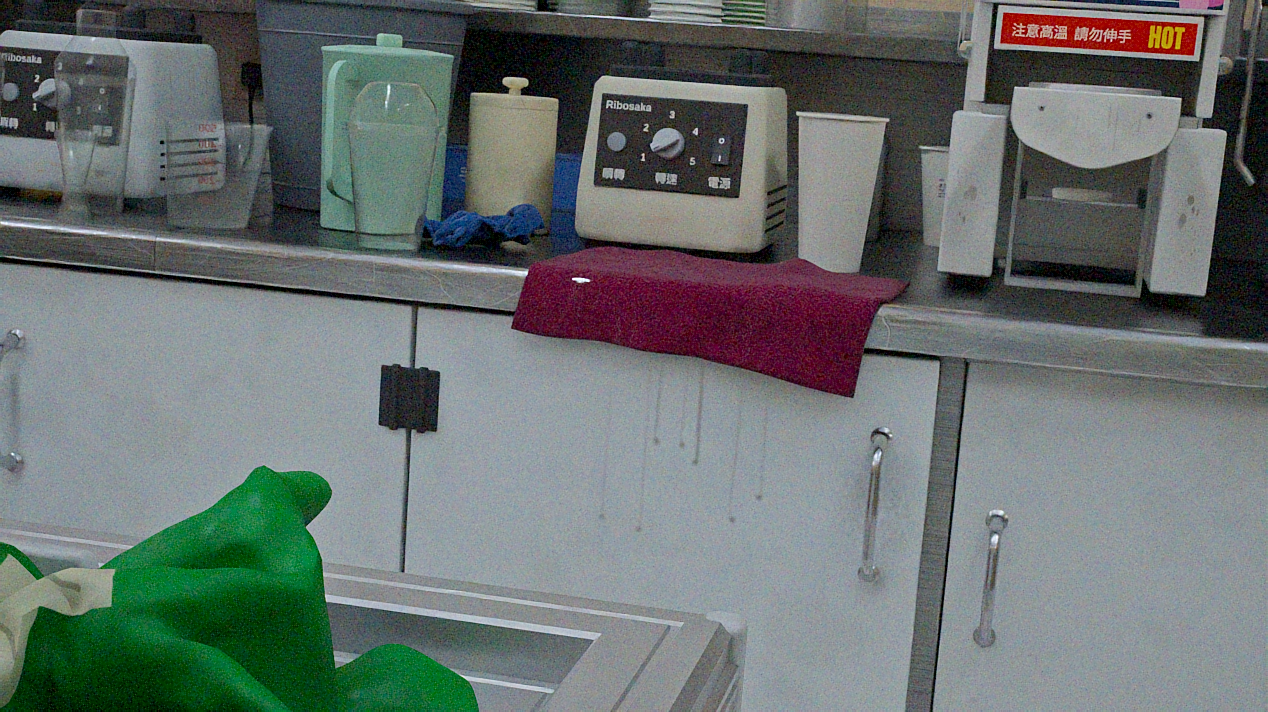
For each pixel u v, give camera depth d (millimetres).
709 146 1780
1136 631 1580
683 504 1632
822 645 1623
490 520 1677
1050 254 1892
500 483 1669
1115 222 1901
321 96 1975
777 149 1877
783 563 1619
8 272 1752
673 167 1788
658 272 1649
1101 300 1704
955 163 1693
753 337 1568
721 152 1772
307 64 1970
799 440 1598
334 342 1686
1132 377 1543
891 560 1596
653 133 1792
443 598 673
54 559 644
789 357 1560
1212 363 1496
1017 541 1592
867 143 1755
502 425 1660
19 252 1732
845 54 2086
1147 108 1500
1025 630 1603
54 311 1747
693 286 1580
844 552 1605
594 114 1817
